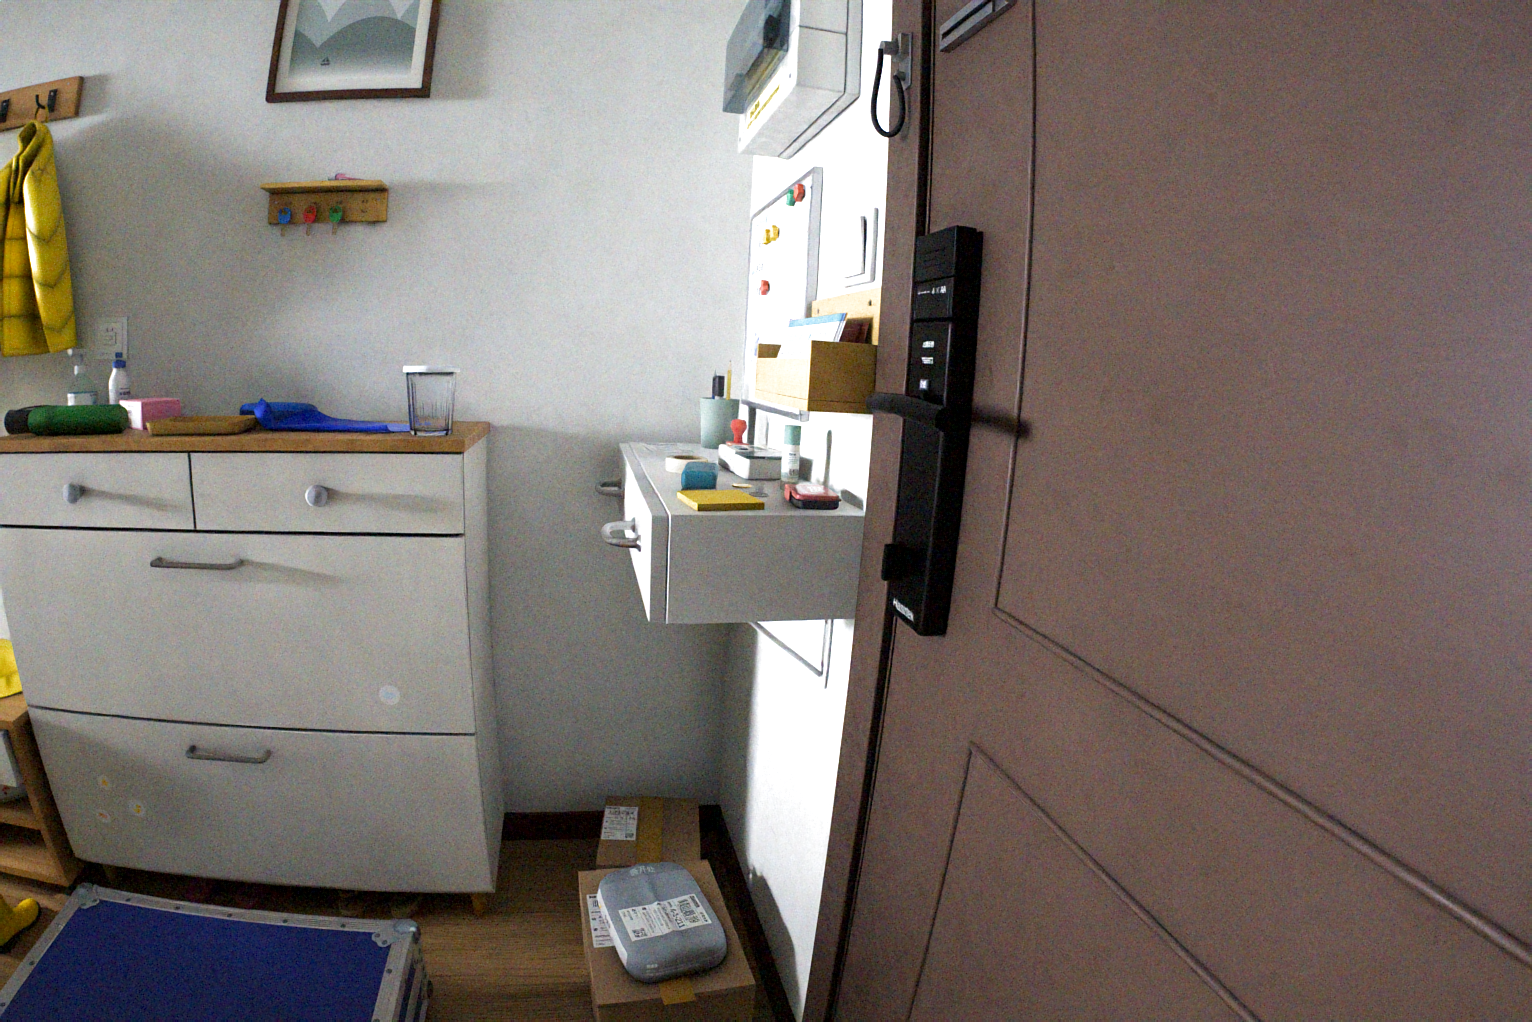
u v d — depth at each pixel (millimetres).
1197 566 342
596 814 1532
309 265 1200
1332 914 232
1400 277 220
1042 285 478
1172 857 338
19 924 849
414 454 1023
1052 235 463
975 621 569
